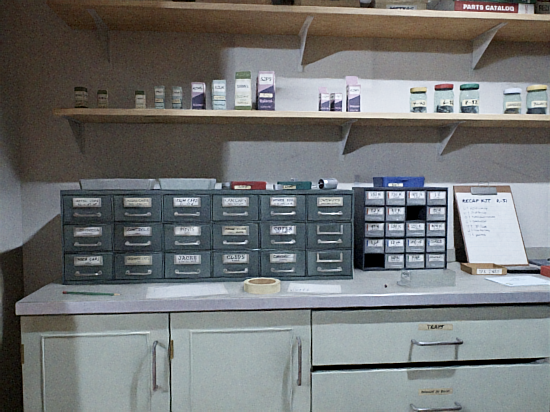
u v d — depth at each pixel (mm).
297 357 1303
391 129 1780
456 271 1618
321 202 1460
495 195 1810
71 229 1398
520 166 1835
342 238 1474
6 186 1563
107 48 1664
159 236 1422
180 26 1625
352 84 1596
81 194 1394
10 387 1584
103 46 1610
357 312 1311
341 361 1315
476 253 1716
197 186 1463
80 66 1666
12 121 1609
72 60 1662
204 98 1575
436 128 1796
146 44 1682
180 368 1275
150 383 1268
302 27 1622
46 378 1244
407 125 1760
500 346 1355
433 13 1526
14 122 1624
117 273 1417
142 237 1418
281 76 1732
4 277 1546
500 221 1772
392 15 1516
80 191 1393
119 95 1684
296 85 1739
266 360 1295
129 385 1265
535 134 1833
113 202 1406
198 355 1277
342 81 1753
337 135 1763
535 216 1853
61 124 1671
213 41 1702
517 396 1369
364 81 1761
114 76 1678
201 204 1428
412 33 1701
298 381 1270
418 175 1800
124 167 1699
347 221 1472
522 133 1828
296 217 1457
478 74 1799
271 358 1296
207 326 1275
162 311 1244
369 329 1317
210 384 1285
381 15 1516
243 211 1441
